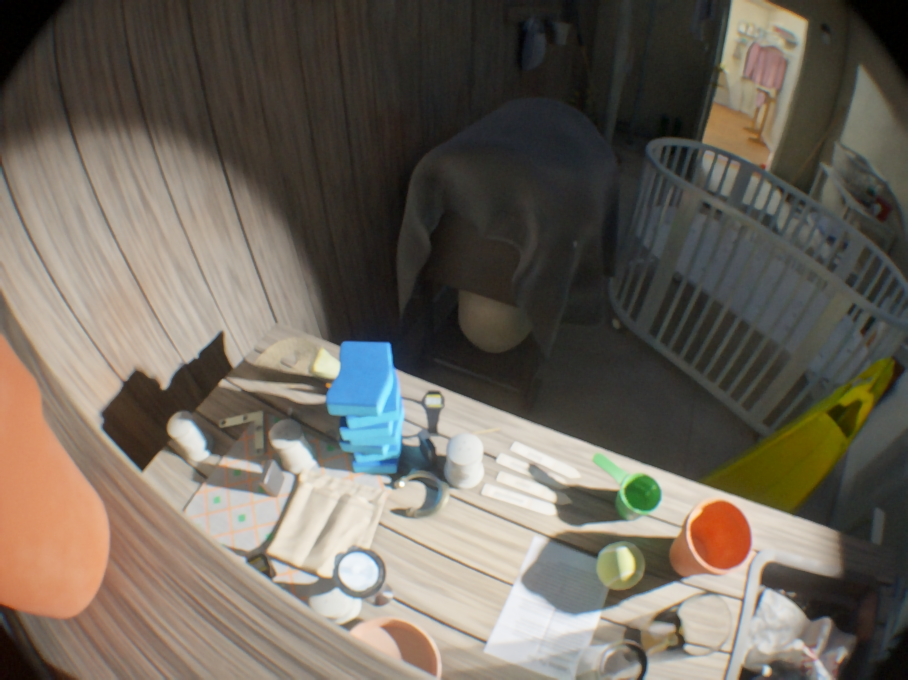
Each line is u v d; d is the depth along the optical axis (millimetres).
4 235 373
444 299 2185
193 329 856
